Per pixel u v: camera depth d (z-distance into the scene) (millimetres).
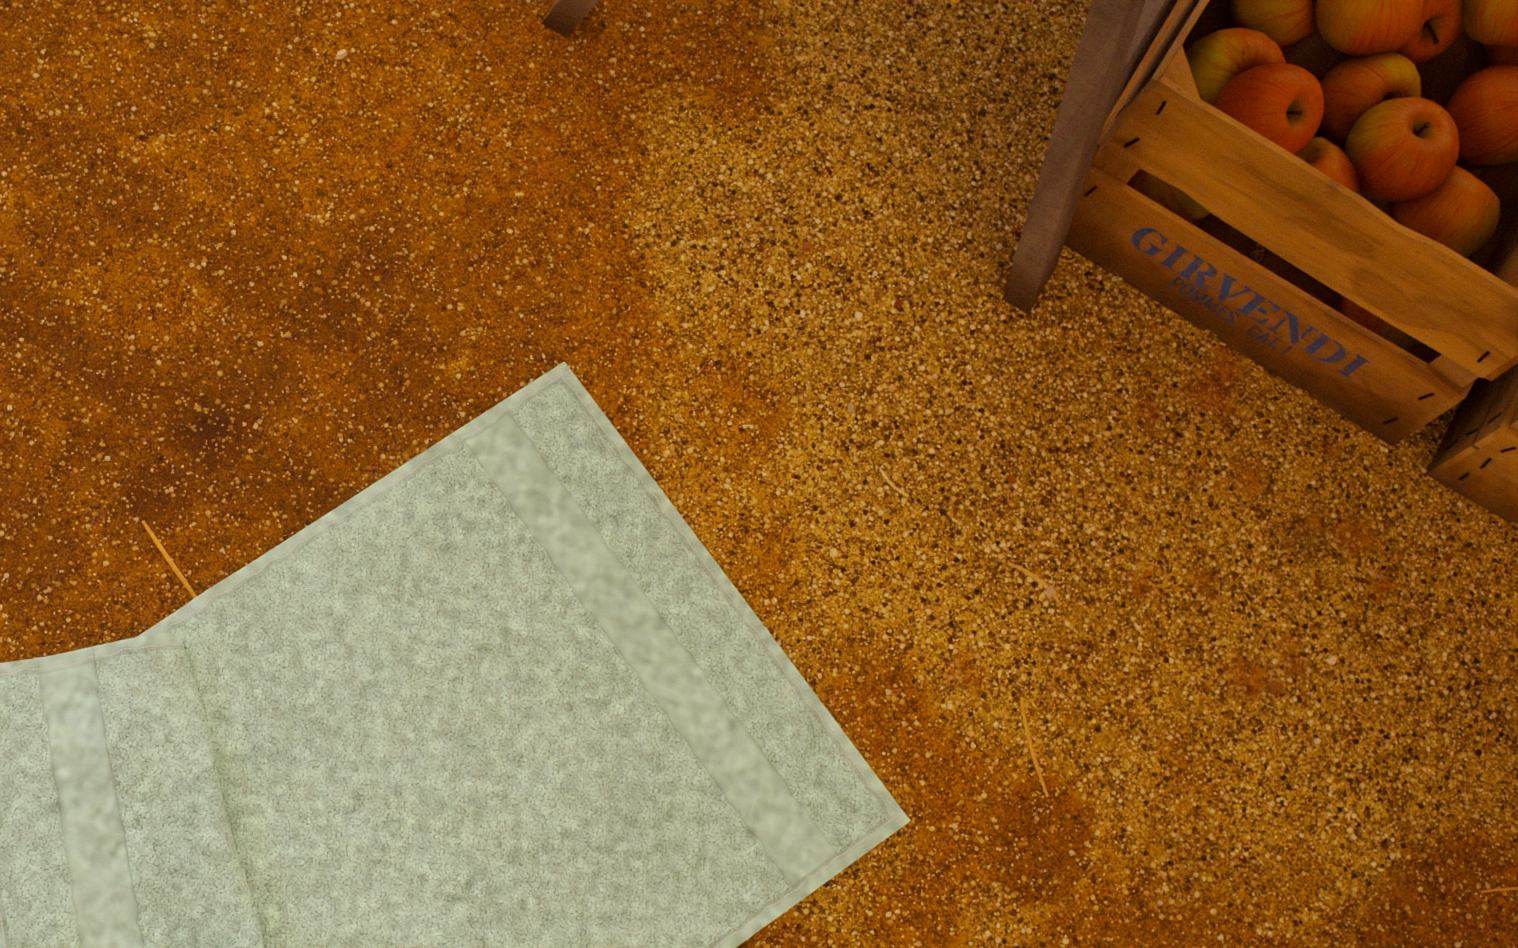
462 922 1288
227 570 1341
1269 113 1358
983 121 1464
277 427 1368
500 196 1423
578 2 1415
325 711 1317
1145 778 1347
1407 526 1406
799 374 1404
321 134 1425
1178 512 1397
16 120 1412
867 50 1472
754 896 1305
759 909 1303
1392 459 1418
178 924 1272
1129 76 1288
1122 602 1378
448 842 1301
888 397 1404
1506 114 1410
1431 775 1362
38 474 1348
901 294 1425
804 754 1331
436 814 1305
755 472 1383
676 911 1299
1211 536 1394
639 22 1465
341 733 1314
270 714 1314
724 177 1438
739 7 1474
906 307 1422
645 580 1354
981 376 1413
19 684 1307
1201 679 1368
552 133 1438
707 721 1333
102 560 1336
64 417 1360
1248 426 1417
